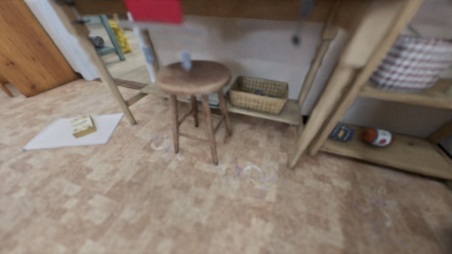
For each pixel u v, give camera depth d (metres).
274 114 0.807
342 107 0.609
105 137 0.913
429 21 0.583
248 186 0.699
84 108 1.149
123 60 1.979
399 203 0.654
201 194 0.667
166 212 0.608
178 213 0.606
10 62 1.127
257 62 0.892
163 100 1.260
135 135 0.939
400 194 0.685
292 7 0.639
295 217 0.604
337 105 0.631
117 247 0.521
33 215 0.590
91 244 0.526
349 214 0.616
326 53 0.756
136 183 0.699
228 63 0.953
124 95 1.309
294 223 0.588
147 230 0.560
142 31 0.917
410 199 0.668
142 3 0.373
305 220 0.596
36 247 0.516
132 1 0.377
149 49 0.454
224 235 0.553
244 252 0.518
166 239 0.541
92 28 3.828
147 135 0.941
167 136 0.938
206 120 0.614
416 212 0.627
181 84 0.504
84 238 0.538
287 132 0.988
